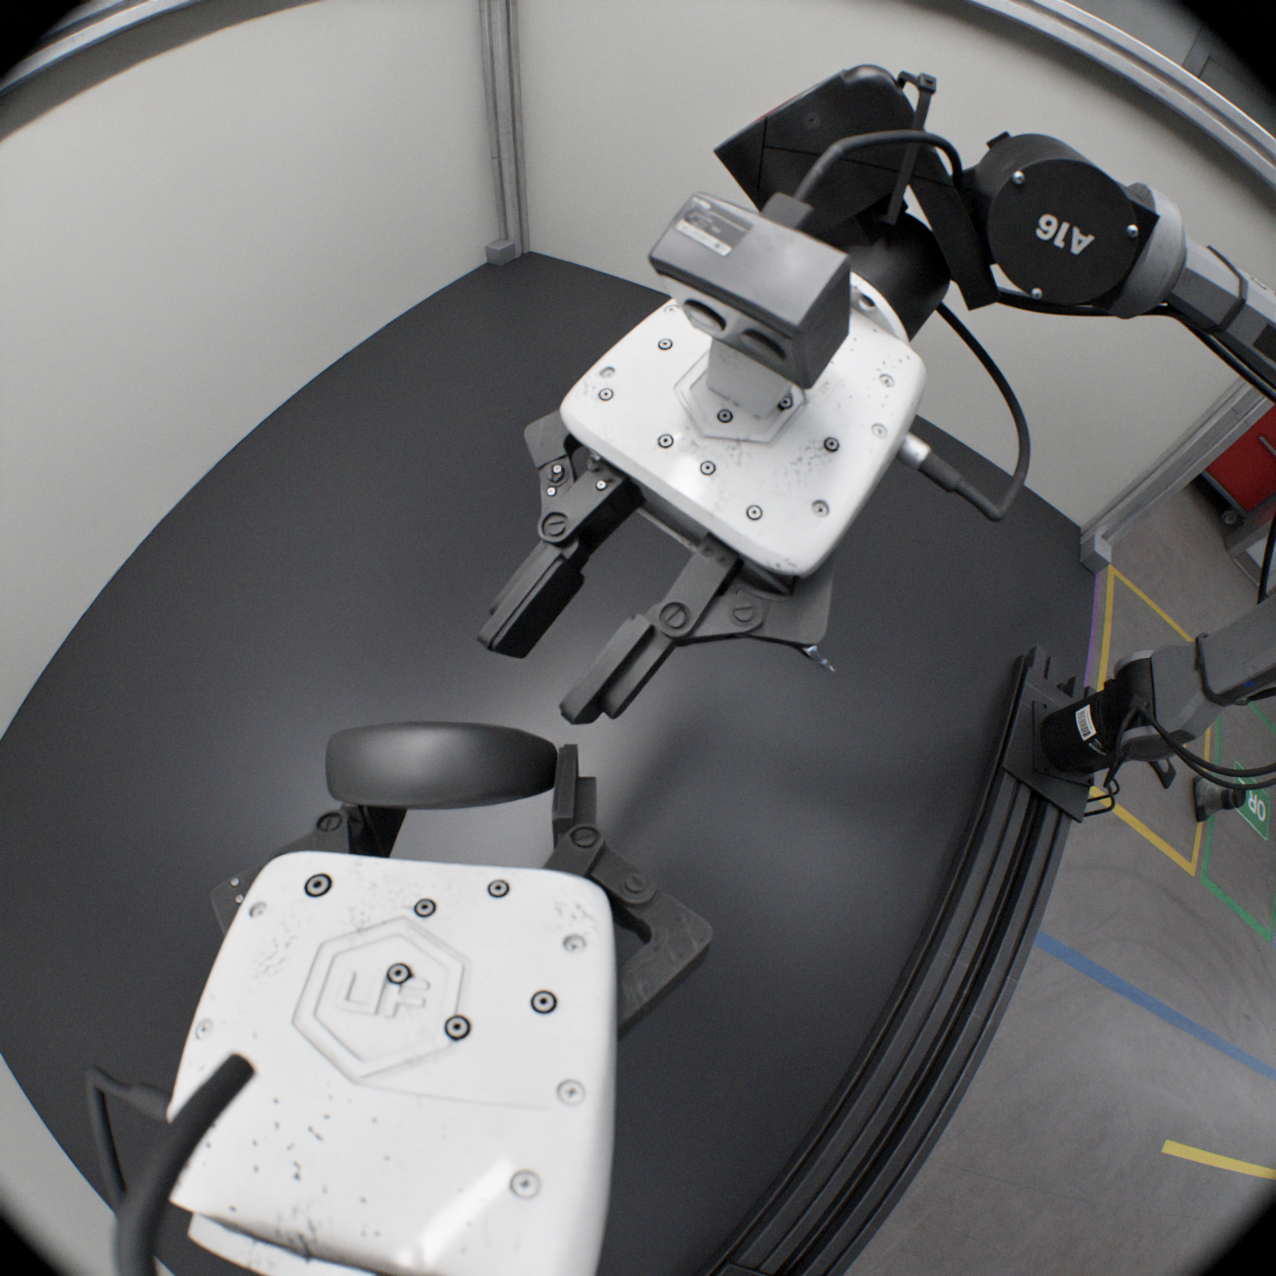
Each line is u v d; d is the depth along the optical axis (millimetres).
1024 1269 674
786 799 460
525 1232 55
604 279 776
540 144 610
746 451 149
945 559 581
